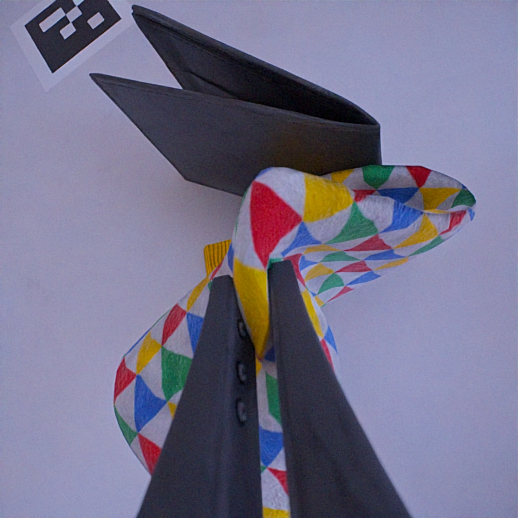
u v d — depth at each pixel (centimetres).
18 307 23.2
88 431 20.0
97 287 22.1
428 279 17.8
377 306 18.0
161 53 16.5
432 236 9.8
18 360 22.2
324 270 11.9
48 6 29.8
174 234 21.8
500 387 16.0
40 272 23.4
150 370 9.8
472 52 20.1
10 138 27.1
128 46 26.5
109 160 24.3
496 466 15.4
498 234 17.5
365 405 17.1
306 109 13.1
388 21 21.8
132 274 21.8
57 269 23.2
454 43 20.5
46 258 23.6
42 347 22.0
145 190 23.0
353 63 21.7
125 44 26.6
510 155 18.3
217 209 21.5
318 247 9.0
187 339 9.0
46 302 22.8
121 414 10.1
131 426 9.8
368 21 22.2
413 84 20.5
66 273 22.9
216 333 5.7
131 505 18.5
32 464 20.3
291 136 12.8
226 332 5.8
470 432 15.9
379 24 21.9
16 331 22.8
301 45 22.9
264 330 6.2
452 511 15.3
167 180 22.8
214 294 6.7
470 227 17.9
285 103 13.7
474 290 17.2
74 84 26.9
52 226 24.1
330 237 7.9
